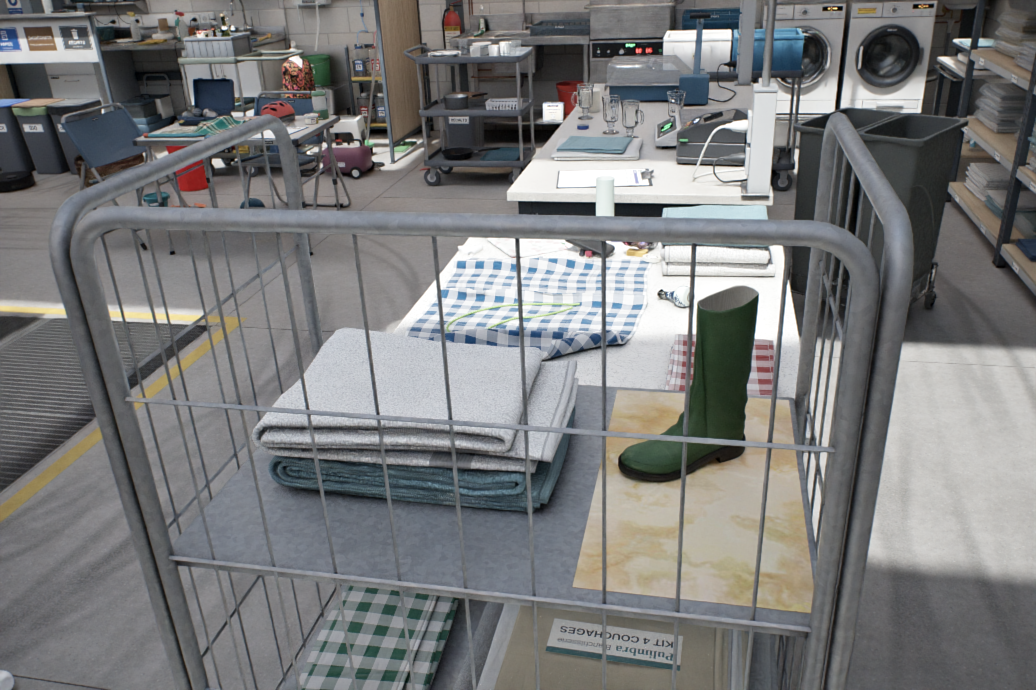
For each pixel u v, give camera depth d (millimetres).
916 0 6405
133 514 983
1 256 5363
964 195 5211
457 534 1038
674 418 1260
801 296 4251
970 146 5666
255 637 2314
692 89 4029
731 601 915
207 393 3594
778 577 945
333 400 1101
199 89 5402
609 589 939
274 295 4567
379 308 4344
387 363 1196
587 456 1180
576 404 1310
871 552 2517
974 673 2101
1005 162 4438
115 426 937
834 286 3913
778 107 6930
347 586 1512
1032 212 4695
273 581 2515
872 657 2160
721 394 1106
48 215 6164
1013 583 2376
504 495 1065
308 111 5635
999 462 2900
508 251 2287
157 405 3518
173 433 3309
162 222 805
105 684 2188
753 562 969
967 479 2821
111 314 4424
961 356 3604
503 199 6037
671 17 6913
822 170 1145
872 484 772
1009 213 4358
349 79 7980
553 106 7329
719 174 2938
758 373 1563
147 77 8637
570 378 1202
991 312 3986
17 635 2359
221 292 4640
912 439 3050
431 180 6423
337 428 1078
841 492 780
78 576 2572
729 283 2045
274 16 8147
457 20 7676
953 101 7258
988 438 3035
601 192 2317
